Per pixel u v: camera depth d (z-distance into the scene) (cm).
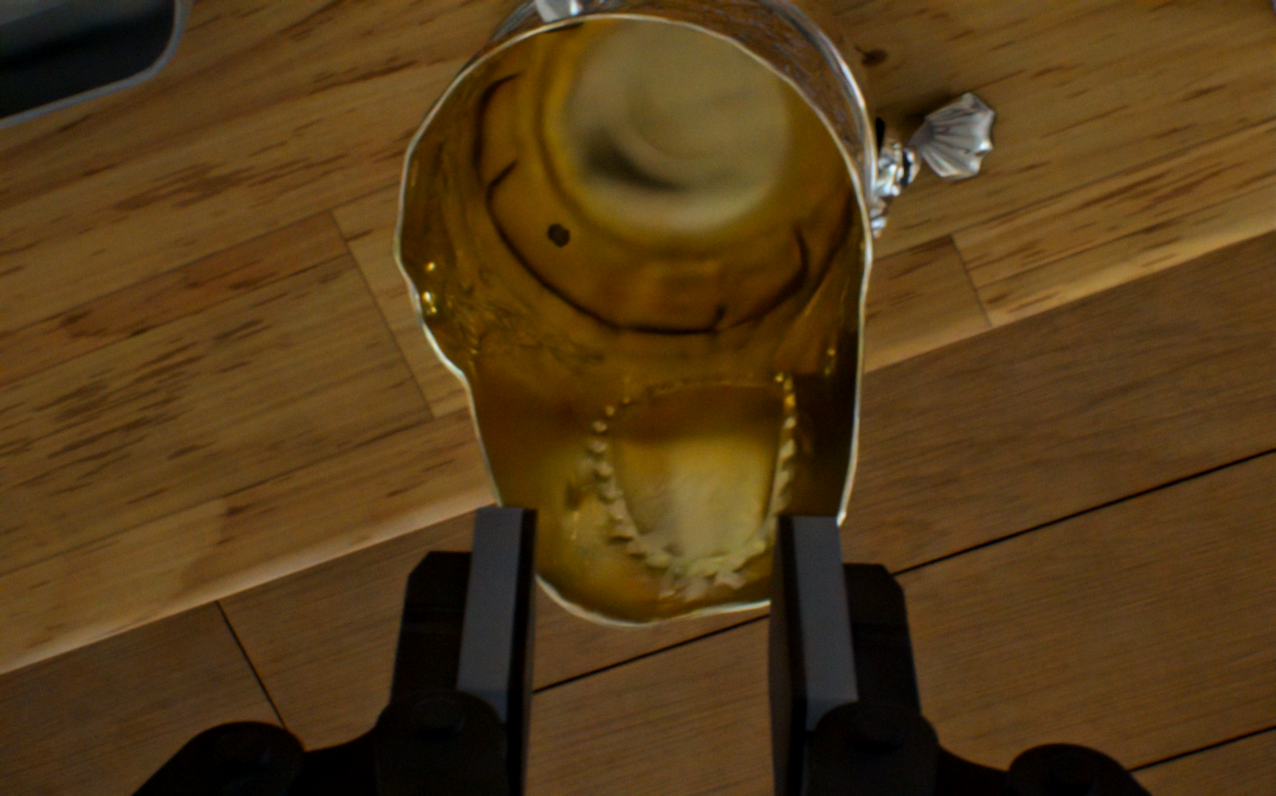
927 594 142.8
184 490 50.1
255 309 48.5
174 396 49.4
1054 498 139.8
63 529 50.7
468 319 39.9
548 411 39.7
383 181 47.3
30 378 49.6
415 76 46.5
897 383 138.5
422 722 25.7
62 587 51.2
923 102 45.5
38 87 45.1
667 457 39.5
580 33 43.6
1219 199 45.5
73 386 49.6
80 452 50.1
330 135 47.1
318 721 150.5
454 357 39.1
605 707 147.9
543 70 43.7
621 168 44.5
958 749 146.1
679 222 44.6
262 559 50.4
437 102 37.5
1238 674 142.3
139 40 45.4
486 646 27.3
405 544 145.7
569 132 44.3
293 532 50.1
